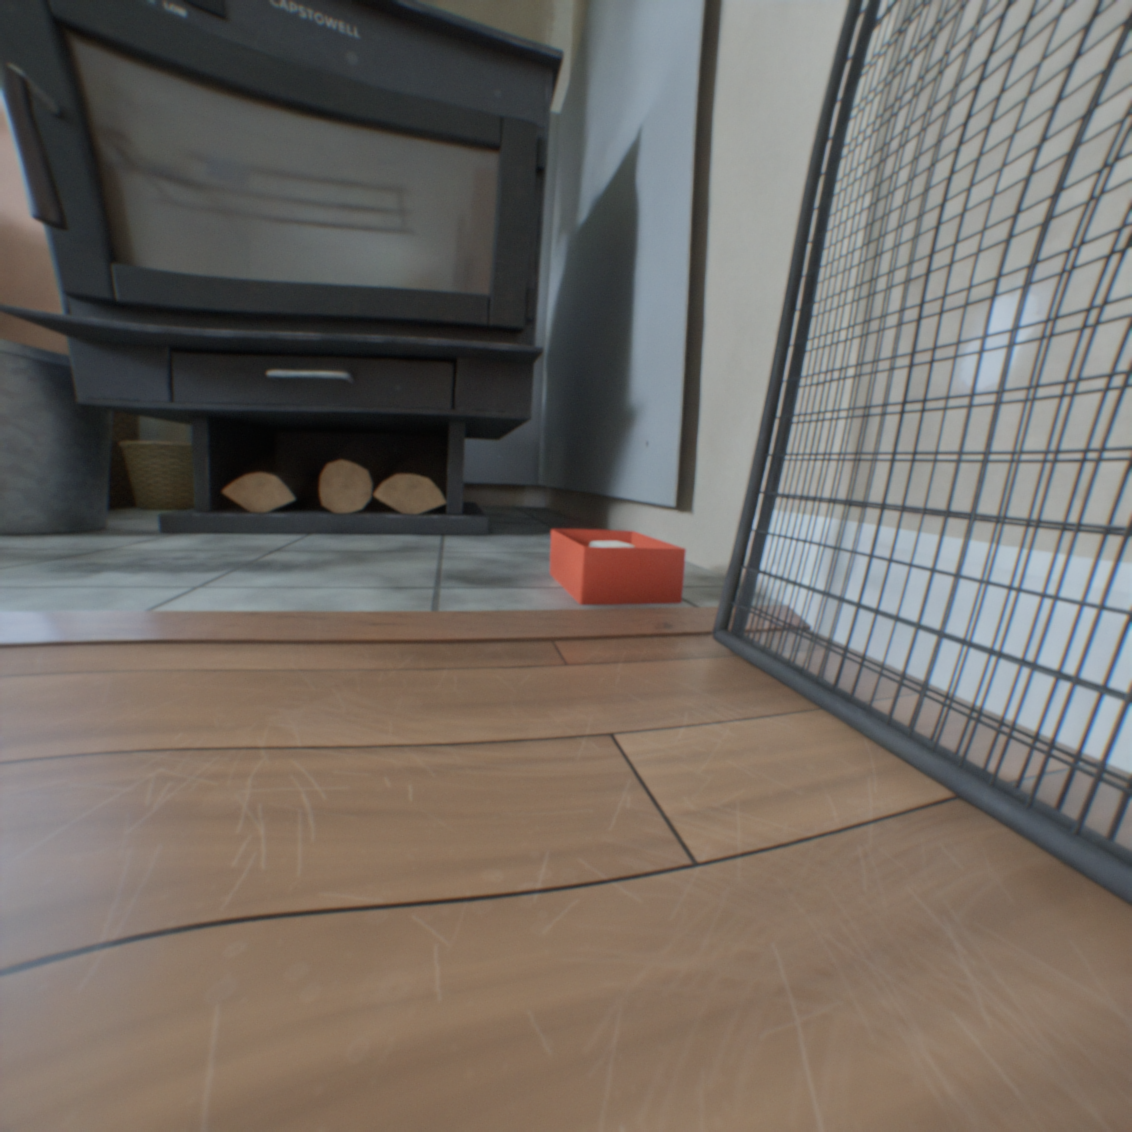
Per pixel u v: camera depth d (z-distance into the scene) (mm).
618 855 143
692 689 272
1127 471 141
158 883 114
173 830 131
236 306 557
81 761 159
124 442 962
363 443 1021
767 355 471
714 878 133
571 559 422
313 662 272
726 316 541
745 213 491
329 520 719
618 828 155
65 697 202
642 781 183
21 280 1117
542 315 1452
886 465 335
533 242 666
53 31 480
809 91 387
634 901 124
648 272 683
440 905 118
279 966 96
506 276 640
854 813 162
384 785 168
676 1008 94
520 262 641
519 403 706
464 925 113
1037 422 232
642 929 115
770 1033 89
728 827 157
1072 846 128
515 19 1287
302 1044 83
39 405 561
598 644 341
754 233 477
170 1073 79
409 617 341
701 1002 95
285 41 543
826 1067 84
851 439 368
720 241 544
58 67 483
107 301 523
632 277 747
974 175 193
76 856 121
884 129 316
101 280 516
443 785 172
